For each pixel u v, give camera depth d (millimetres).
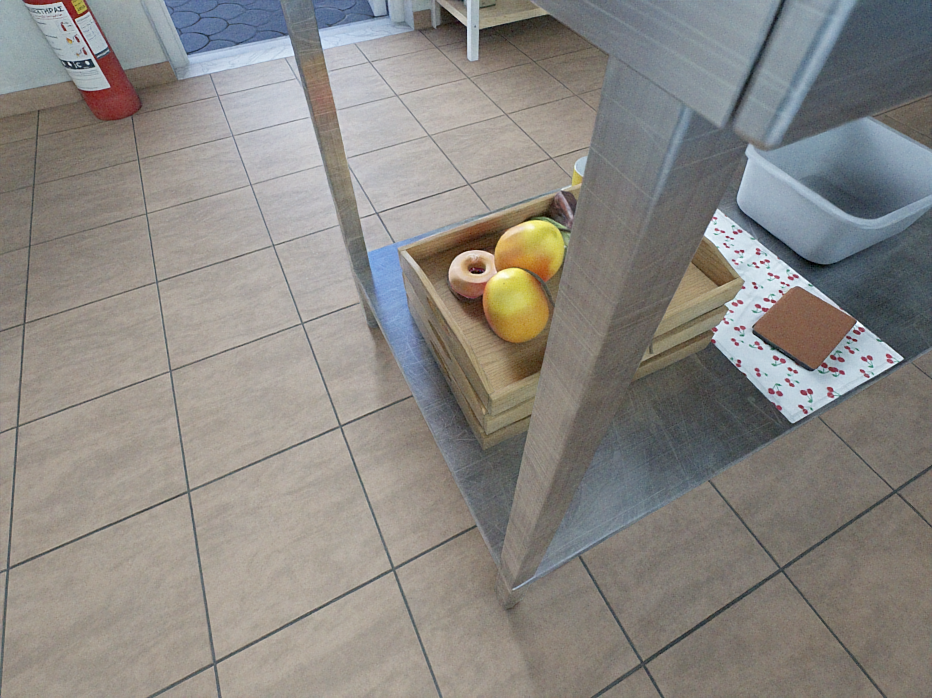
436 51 2039
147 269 1279
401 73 1924
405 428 1002
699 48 105
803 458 960
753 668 755
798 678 748
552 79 1891
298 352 1117
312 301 1210
